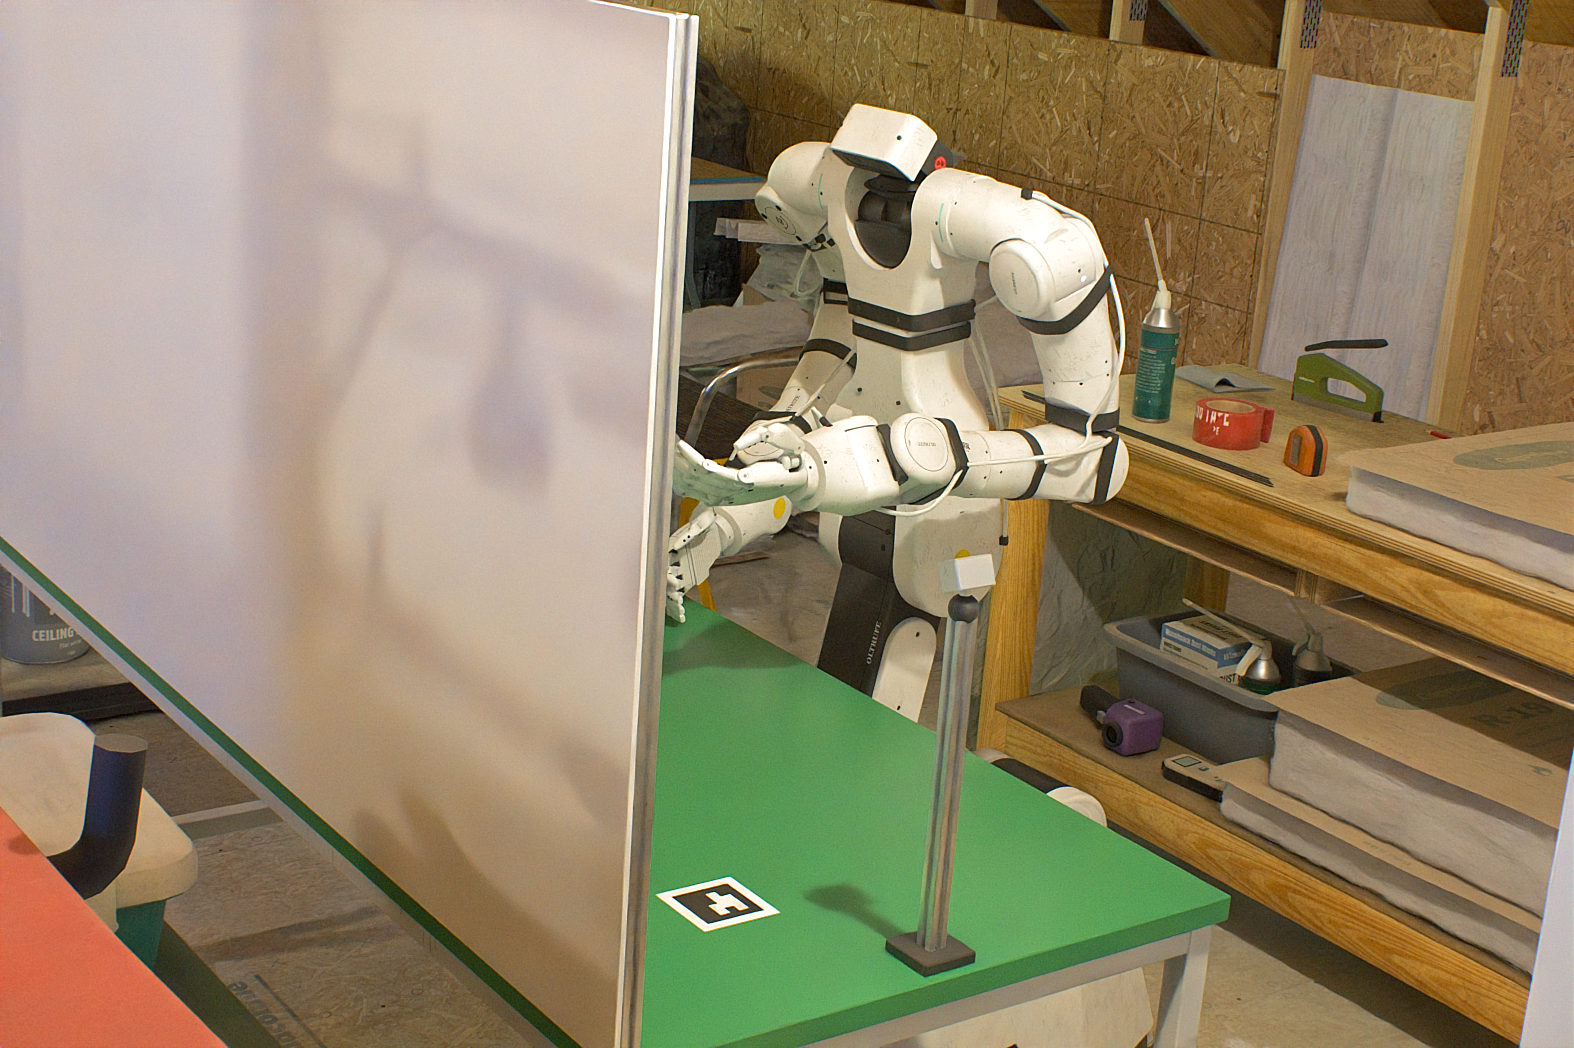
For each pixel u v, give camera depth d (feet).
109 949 2.213
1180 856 12.820
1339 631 18.082
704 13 25.600
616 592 5.952
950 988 6.936
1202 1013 12.058
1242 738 13.053
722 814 7.925
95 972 2.167
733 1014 6.621
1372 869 11.695
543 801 6.403
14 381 9.794
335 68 6.935
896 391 9.622
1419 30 18.149
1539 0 17.379
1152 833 12.984
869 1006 6.758
